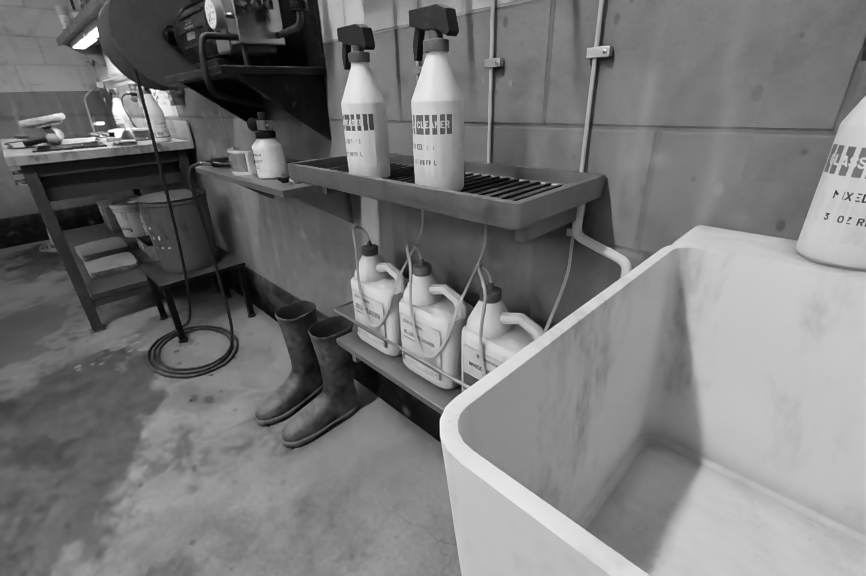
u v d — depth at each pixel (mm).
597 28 643
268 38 1109
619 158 692
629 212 708
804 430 510
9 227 3555
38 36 3362
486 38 796
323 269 1612
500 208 569
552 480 425
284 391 1534
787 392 512
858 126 426
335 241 1473
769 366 519
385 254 1275
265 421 1484
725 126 577
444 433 260
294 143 1459
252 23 1072
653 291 522
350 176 804
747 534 506
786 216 561
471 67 841
